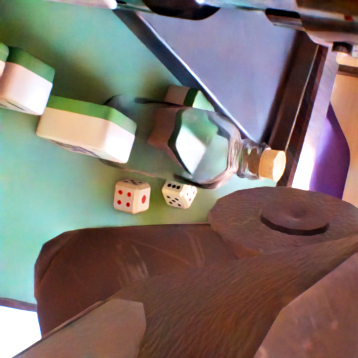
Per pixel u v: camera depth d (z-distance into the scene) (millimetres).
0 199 450
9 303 456
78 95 490
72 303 79
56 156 484
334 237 84
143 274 80
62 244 87
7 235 461
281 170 482
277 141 713
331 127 1773
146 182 571
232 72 635
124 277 79
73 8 470
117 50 513
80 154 503
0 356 455
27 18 440
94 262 80
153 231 84
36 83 390
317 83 761
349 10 285
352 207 91
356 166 2202
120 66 519
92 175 517
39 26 449
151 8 339
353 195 2190
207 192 648
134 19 497
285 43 704
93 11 486
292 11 308
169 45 525
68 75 478
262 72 678
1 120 439
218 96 624
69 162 495
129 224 564
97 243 82
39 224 483
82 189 512
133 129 466
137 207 535
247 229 85
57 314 80
